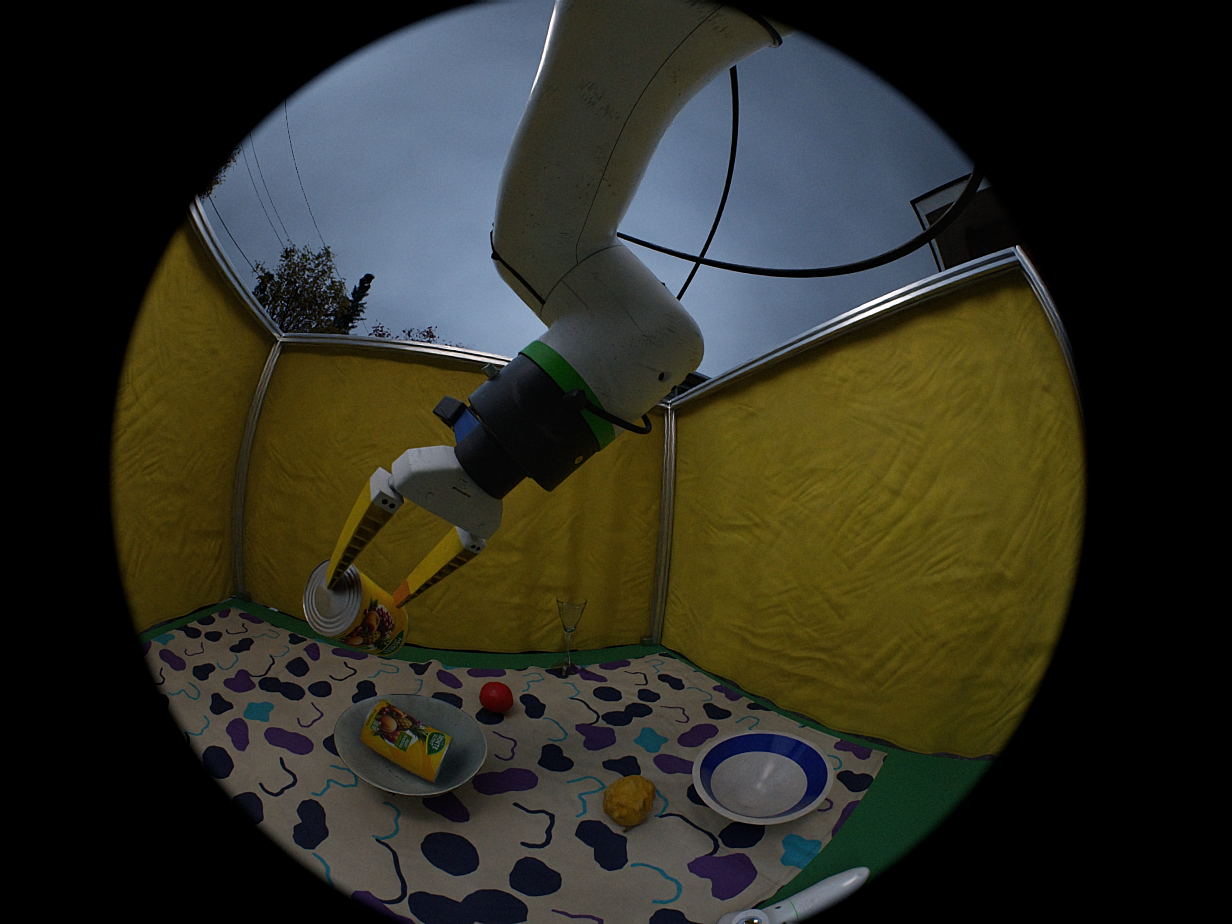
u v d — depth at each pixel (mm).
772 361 547
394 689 354
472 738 244
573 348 176
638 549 847
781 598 486
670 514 861
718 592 644
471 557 251
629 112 59
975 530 145
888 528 304
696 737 343
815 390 472
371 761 145
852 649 301
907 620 230
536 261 175
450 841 89
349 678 318
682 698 482
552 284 183
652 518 876
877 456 337
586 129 71
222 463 278
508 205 131
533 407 173
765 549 547
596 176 105
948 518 199
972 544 146
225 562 270
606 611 779
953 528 187
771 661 458
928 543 231
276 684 169
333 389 532
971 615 114
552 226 143
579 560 773
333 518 514
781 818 93
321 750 122
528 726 364
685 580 783
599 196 122
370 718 173
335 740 122
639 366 186
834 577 388
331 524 510
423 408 645
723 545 663
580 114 61
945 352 189
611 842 130
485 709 388
